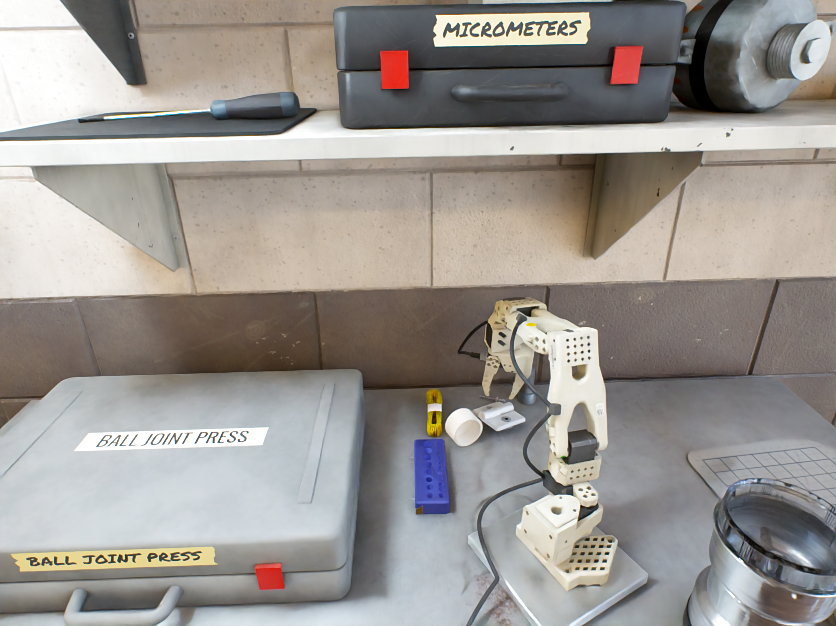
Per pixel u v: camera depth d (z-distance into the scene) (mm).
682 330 938
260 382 778
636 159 691
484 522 660
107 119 600
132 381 786
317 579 549
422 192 818
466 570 598
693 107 661
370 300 896
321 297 892
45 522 546
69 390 767
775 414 847
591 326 929
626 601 561
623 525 652
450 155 503
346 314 907
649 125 523
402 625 542
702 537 634
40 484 596
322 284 880
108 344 918
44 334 906
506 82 514
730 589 456
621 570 579
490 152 503
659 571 593
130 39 714
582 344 570
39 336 907
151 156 496
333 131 524
